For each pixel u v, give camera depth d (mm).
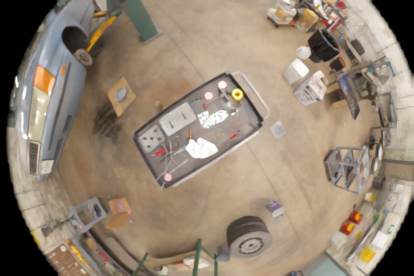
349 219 1505
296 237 1520
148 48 1613
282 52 1607
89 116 1585
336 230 1503
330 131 1572
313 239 1510
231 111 761
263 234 1148
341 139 1568
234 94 731
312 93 1236
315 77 1176
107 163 1563
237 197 1551
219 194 1552
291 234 1524
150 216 1541
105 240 1504
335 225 1511
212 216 1543
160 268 1207
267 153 1565
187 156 754
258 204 1547
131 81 1596
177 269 1294
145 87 1592
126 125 1578
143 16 1079
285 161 1562
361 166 779
